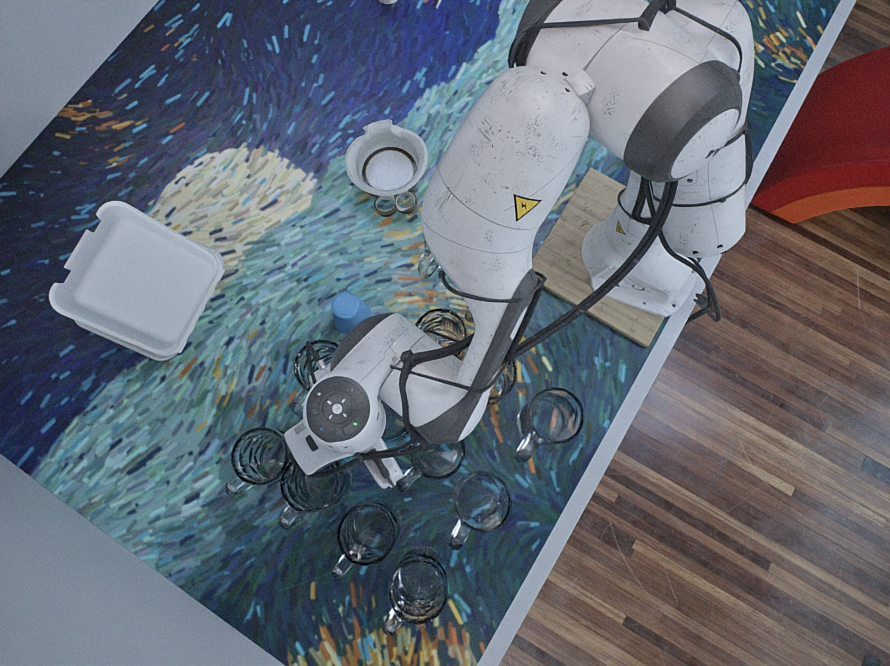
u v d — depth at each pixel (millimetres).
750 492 1755
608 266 999
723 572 1699
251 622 948
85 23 1129
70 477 1005
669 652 1647
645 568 1703
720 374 1844
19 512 871
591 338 1066
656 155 444
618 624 1665
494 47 1220
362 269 1099
